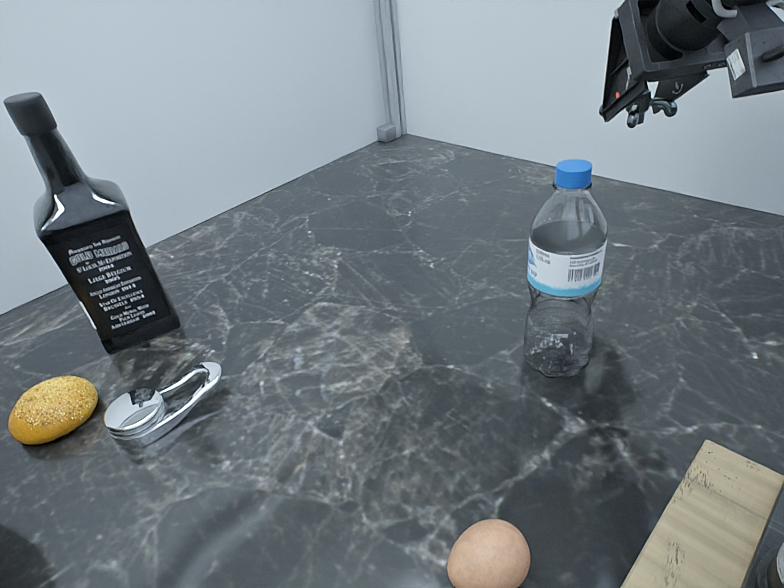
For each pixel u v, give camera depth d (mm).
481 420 466
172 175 781
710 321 537
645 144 753
